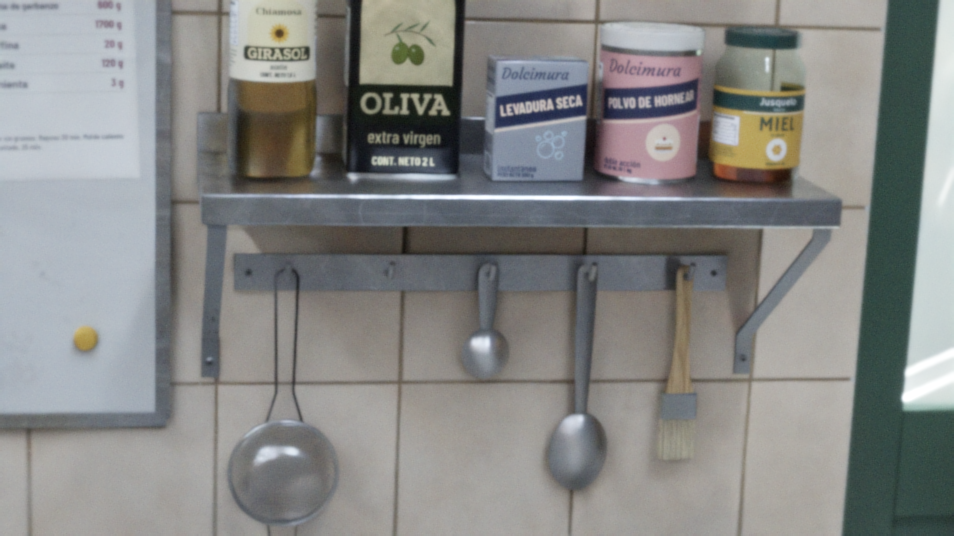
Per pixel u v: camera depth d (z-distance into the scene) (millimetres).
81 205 1987
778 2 2063
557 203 1824
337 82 2008
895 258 2316
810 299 2144
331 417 2089
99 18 1947
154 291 2020
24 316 2004
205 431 2071
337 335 2070
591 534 2167
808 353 2158
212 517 2094
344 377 2081
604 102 1917
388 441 2106
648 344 2126
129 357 2032
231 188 1800
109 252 2003
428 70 1867
